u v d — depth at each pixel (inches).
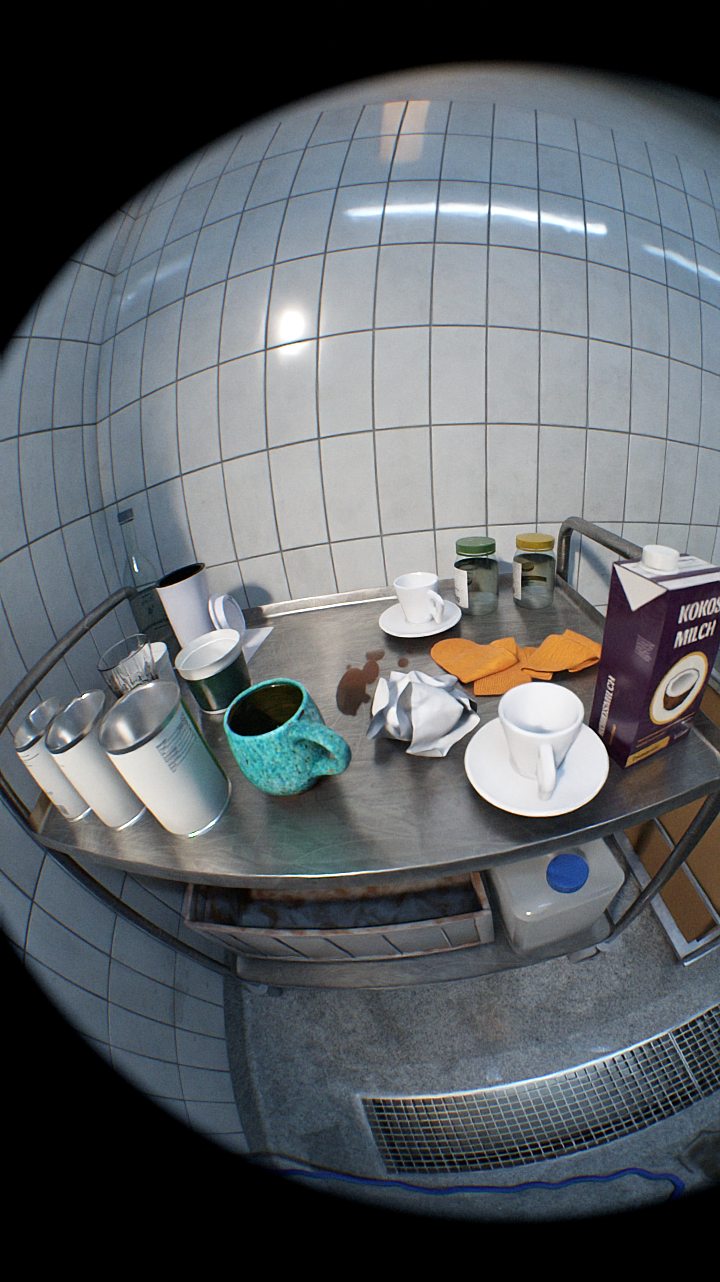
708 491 31.86
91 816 7.35
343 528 25.37
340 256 13.96
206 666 13.48
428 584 22.62
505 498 27.72
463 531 28.18
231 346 15.15
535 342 21.72
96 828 7.03
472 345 20.92
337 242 13.06
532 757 11.44
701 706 40.01
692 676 12.25
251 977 16.27
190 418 16.75
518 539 23.39
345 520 25.13
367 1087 13.27
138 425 14.72
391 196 11.41
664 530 32.82
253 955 17.67
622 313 21.31
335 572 26.84
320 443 21.74
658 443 28.24
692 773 12.78
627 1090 13.76
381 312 17.77
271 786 10.08
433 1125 11.44
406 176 10.23
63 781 6.31
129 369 11.52
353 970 19.81
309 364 18.34
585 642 20.36
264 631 22.48
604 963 27.85
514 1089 15.47
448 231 14.82
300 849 9.62
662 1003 22.40
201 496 20.16
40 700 9.17
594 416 25.87
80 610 14.39
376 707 14.90
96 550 16.04
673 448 28.76
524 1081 15.92
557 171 11.69
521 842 10.65
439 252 15.88
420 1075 15.85
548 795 10.75
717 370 25.32
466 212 13.91
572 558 31.83
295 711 13.03
